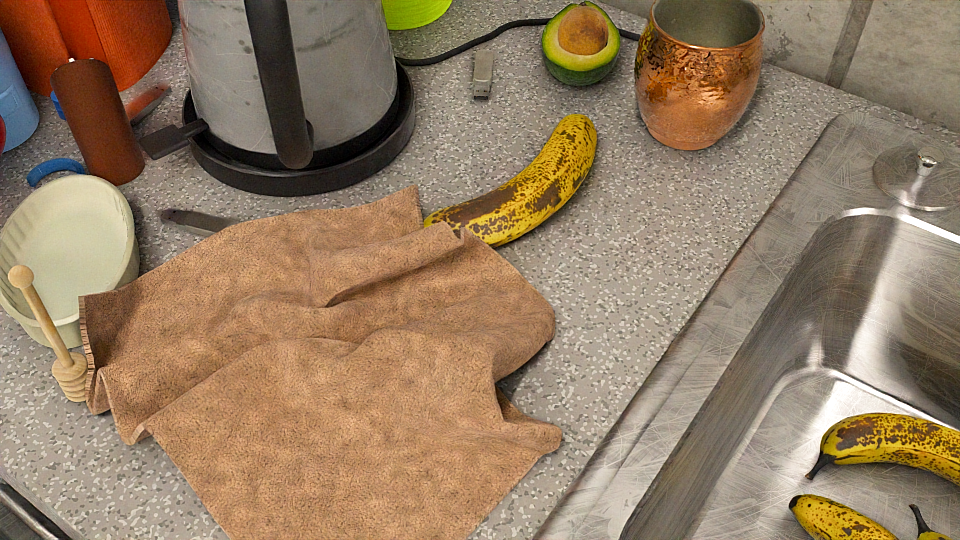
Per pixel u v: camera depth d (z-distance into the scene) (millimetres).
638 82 680
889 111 740
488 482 515
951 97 722
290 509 505
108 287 578
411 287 611
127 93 760
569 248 641
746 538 677
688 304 606
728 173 691
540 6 844
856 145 708
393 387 535
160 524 504
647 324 595
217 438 505
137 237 650
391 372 532
